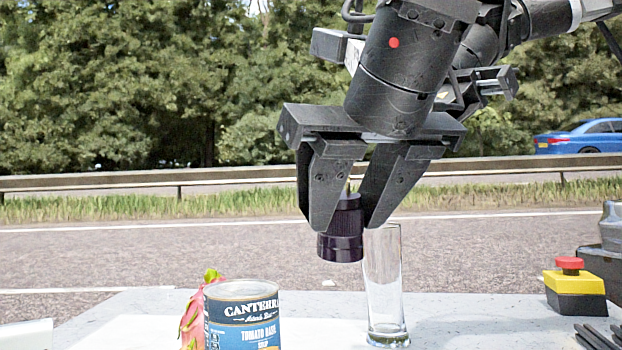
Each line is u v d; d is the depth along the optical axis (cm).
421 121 36.1
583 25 2214.4
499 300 93.2
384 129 35.7
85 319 91.8
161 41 2794.1
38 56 2659.3
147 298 104.5
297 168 39.3
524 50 2294.6
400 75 34.2
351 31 42.8
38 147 2444.2
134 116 2514.1
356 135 37.3
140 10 2747.1
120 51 2688.2
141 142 2575.7
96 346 77.6
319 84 2747.5
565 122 2196.4
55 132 2534.8
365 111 36.0
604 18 60.7
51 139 2505.0
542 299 92.7
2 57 3891.4
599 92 2455.1
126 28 2726.0
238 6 3019.2
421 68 33.9
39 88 2602.4
